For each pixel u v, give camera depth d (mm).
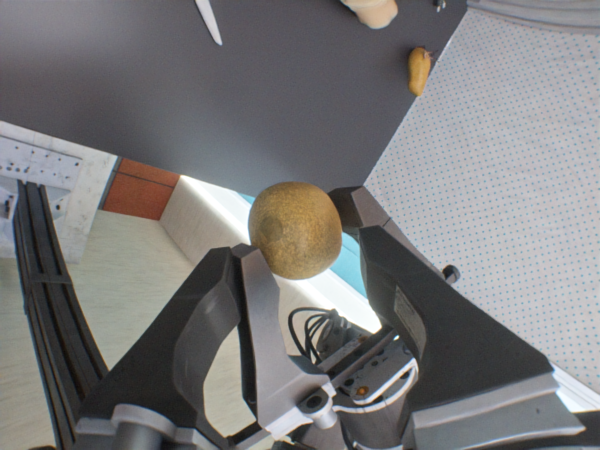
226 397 703
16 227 415
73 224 630
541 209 600
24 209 417
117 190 1156
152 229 1287
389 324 179
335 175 713
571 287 543
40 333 284
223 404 675
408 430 70
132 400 76
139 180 1212
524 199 624
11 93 215
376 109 681
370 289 121
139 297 851
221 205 1200
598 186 535
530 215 613
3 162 441
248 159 498
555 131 591
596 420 59
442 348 78
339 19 451
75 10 216
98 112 287
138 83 304
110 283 815
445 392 67
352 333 349
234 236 1143
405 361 159
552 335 550
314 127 568
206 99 382
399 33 577
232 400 704
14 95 217
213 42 339
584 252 537
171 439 66
